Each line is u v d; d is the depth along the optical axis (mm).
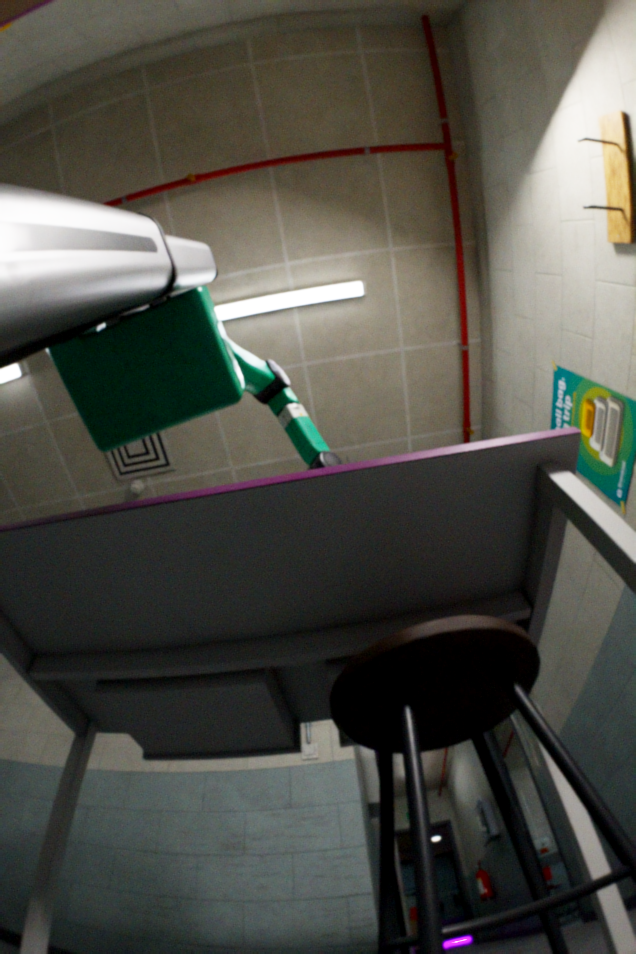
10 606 789
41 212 209
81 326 376
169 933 1112
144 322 592
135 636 846
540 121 1216
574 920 1973
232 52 1557
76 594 779
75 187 1831
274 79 1665
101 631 835
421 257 2214
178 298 581
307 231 2108
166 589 784
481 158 1786
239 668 825
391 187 2011
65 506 2814
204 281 774
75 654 865
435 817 5424
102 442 680
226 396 662
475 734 584
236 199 1989
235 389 663
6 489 2702
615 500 1421
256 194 1986
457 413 2705
